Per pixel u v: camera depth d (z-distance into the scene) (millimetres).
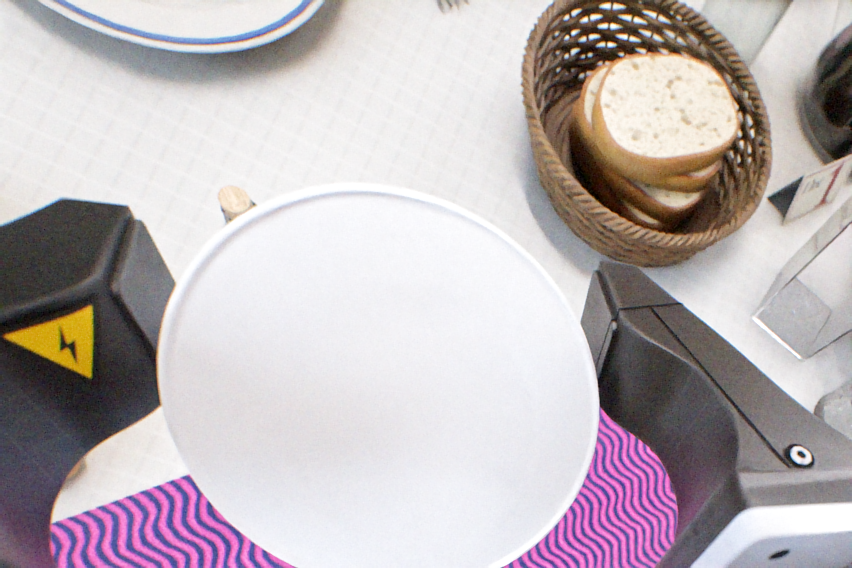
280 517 92
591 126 374
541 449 103
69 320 66
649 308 95
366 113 380
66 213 72
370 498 95
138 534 323
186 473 333
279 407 81
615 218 367
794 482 63
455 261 79
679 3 393
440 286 80
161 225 337
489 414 94
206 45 333
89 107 330
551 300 87
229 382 77
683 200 412
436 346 84
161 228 337
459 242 78
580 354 95
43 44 324
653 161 371
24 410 67
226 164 351
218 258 69
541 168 384
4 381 64
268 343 76
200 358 74
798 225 492
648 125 370
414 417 89
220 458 83
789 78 500
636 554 421
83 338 68
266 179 358
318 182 367
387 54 387
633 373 96
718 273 462
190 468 82
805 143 501
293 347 77
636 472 426
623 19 400
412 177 387
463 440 95
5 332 61
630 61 369
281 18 348
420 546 105
